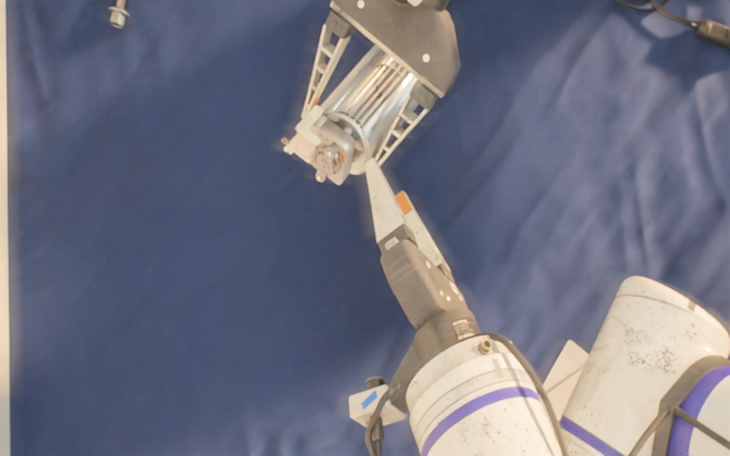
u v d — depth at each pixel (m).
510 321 1.285
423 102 0.925
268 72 1.302
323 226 1.291
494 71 1.302
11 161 1.295
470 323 0.853
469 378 0.798
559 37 1.305
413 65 0.918
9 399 1.278
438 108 1.300
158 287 1.286
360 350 1.283
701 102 1.301
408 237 0.861
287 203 1.293
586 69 1.303
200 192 1.293
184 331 1.283
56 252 1.289
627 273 1.289
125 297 1.286
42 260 1.288
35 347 1.282
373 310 1.285
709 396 0.810
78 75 1.301
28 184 1.293
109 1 1.306
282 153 1.296
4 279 1.273
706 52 1.304
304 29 1.305
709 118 1.300
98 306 1.285
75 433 1.276
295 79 1.301
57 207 1.292
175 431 1.277
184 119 1.298
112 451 1.275
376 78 0.984
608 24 1.306
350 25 0.931
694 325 0.854
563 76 1.302
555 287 1.287
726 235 1.292
